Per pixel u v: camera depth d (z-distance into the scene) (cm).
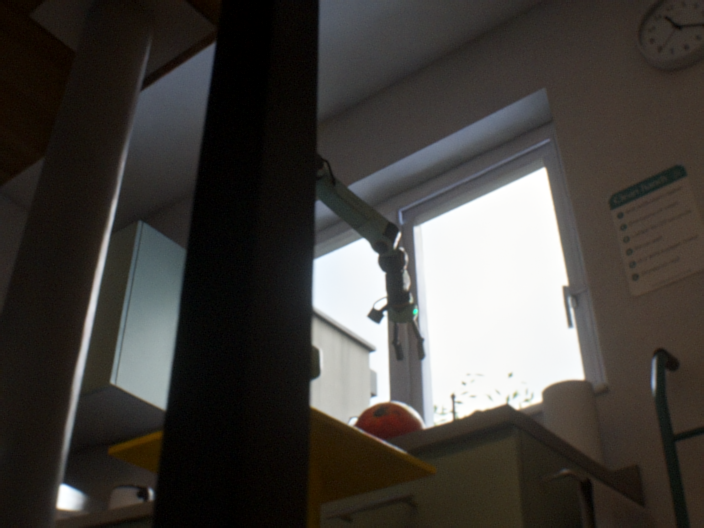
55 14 49.8
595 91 226.8
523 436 124.8
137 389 256.6
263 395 25.5
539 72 245.9
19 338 33.5
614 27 234.5
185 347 27.8
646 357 173.7
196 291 29.1
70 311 35.0
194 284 29.4
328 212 287.4
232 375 25.5
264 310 27.5
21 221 349.0
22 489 29.3
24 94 55.2
